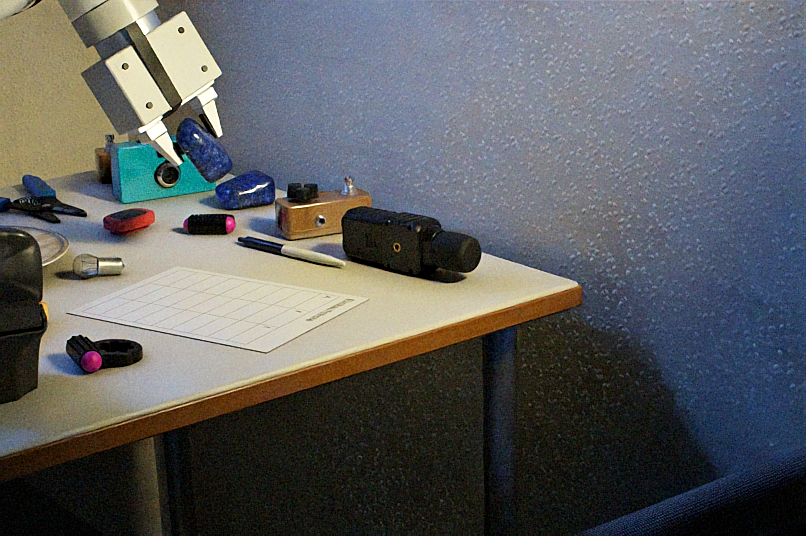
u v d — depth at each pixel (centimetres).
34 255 108.0
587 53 131.0
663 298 130.2
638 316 133.0
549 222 139.4
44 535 146.4
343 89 159.9
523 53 137.3
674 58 123.4
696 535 68.8
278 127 171.1
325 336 121.5
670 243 128.2
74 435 104.6
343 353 118.3
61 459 104.1
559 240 138.9
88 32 133.0
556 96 135.2
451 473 159.4
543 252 141.0
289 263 140.8
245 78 174.3
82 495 207.1
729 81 119.4
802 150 115.2
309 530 184.5
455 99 146.1
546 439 146.2
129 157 162.0
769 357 122.2
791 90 114.8
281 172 172.5
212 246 146.8
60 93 191.8
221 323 124.8
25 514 150.8
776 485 72.3
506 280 134.3
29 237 107.9
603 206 133.5
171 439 187.7
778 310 120.5
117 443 106.7
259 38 170.3
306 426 179.9
